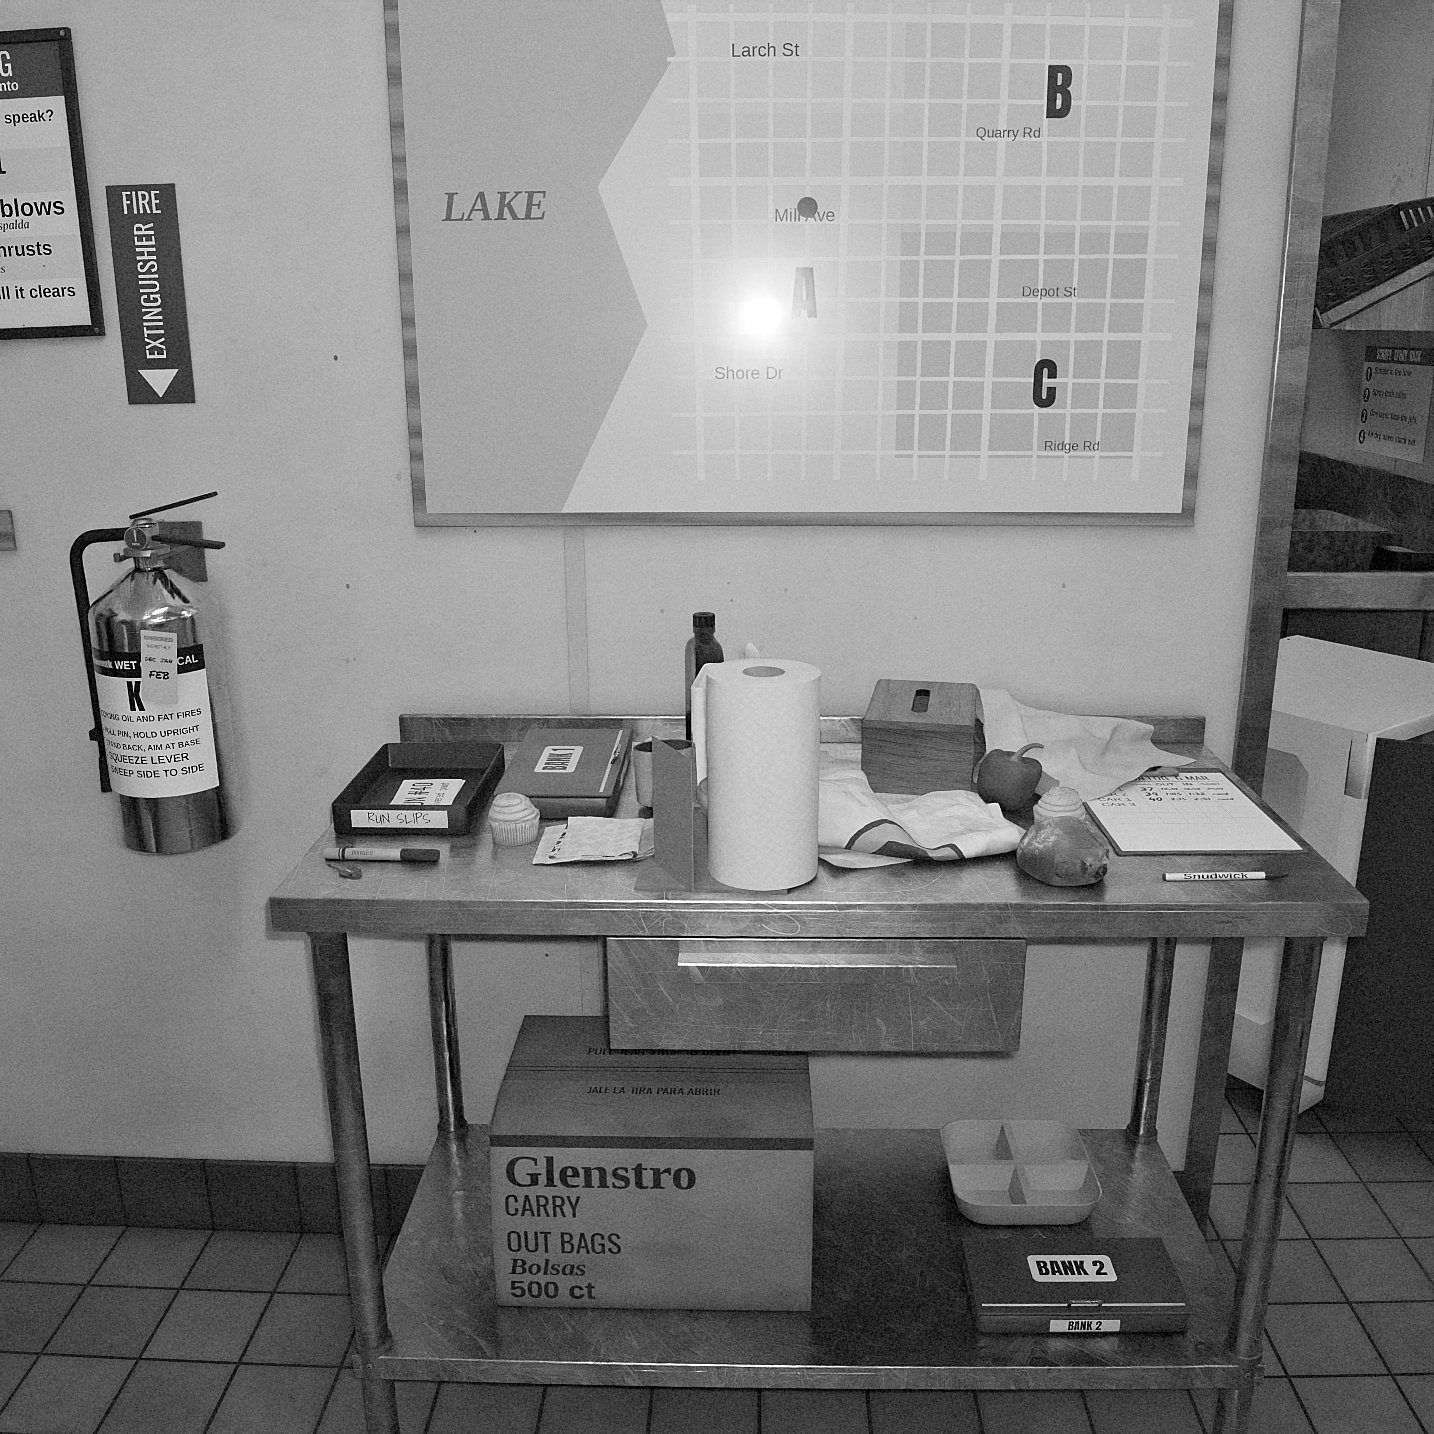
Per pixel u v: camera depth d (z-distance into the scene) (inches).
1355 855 91.40
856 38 67.41
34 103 69.46
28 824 81.57
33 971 84.48
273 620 77.46
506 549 75.92
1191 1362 64.13
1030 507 73.96
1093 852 56.99
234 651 78.06
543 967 83.31
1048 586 75.67
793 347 71.88
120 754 72.36
